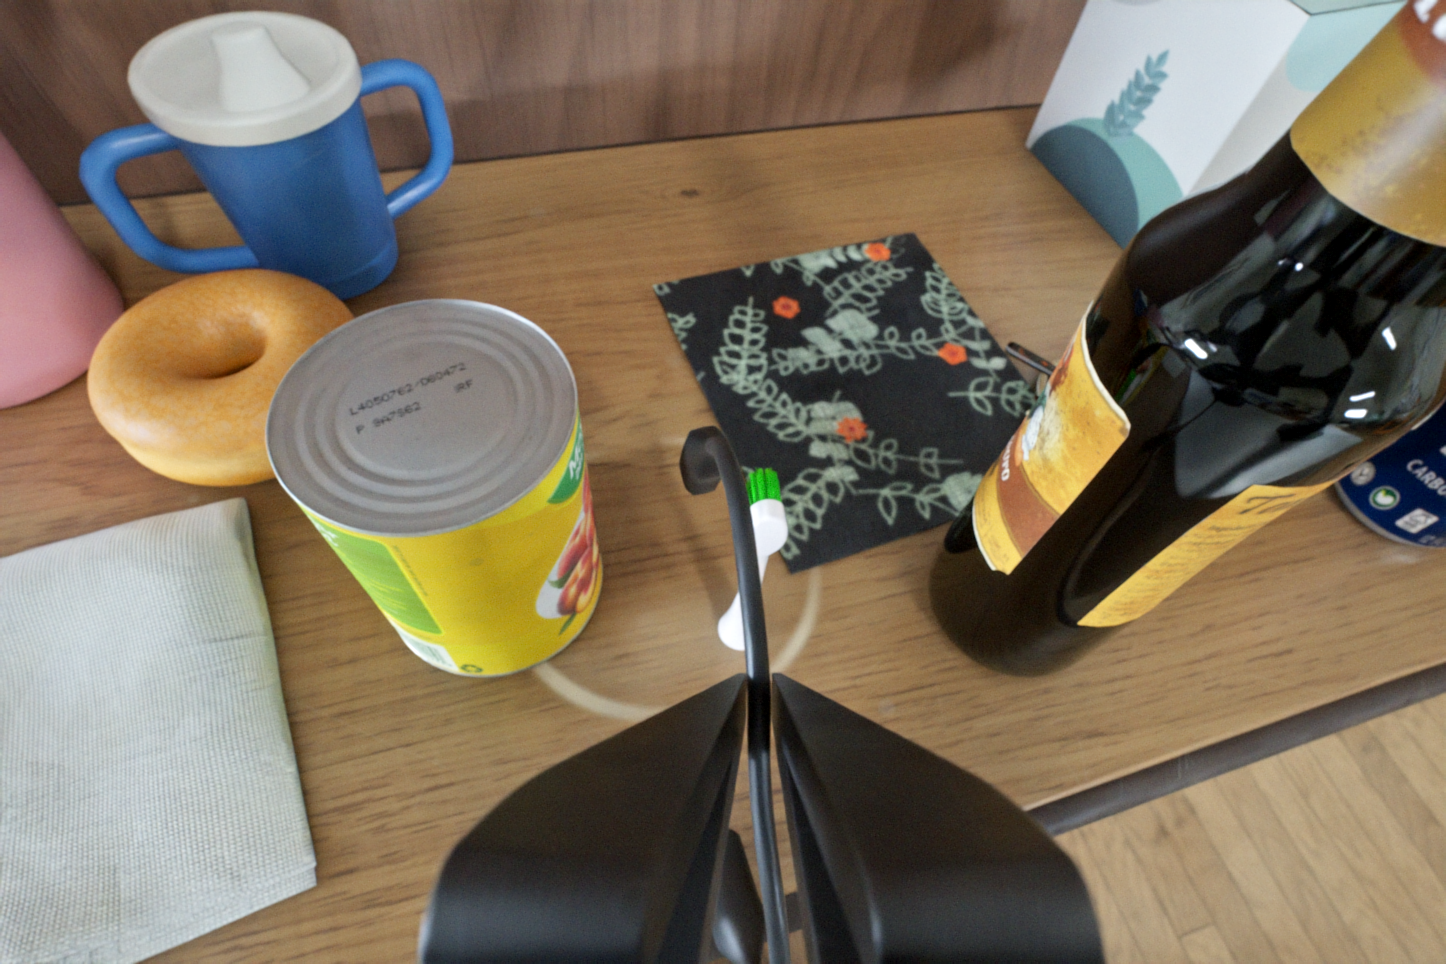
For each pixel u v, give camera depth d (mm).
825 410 330
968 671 275
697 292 361
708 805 99
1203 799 1056
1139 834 1023
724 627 268
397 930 216
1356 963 962
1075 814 254
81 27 340
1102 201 415
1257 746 272
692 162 418
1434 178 115
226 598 252
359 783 236
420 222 373
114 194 276
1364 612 304
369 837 228
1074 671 279
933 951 63
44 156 373
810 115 557
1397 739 1130
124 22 345
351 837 228
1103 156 406
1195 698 277
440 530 173
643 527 294
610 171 408
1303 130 130
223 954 209
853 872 72
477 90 438
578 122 482
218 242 354
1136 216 398
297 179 284
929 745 259
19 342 280
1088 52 395
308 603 265
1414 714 1154
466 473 182
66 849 214
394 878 223
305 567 272
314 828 228
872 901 65
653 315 354
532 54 436
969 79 595
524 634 237
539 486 185
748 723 133
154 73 269
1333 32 311
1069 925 64
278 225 298
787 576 289
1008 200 427
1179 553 186
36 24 333
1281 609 301
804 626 278
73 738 230
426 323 206
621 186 402
